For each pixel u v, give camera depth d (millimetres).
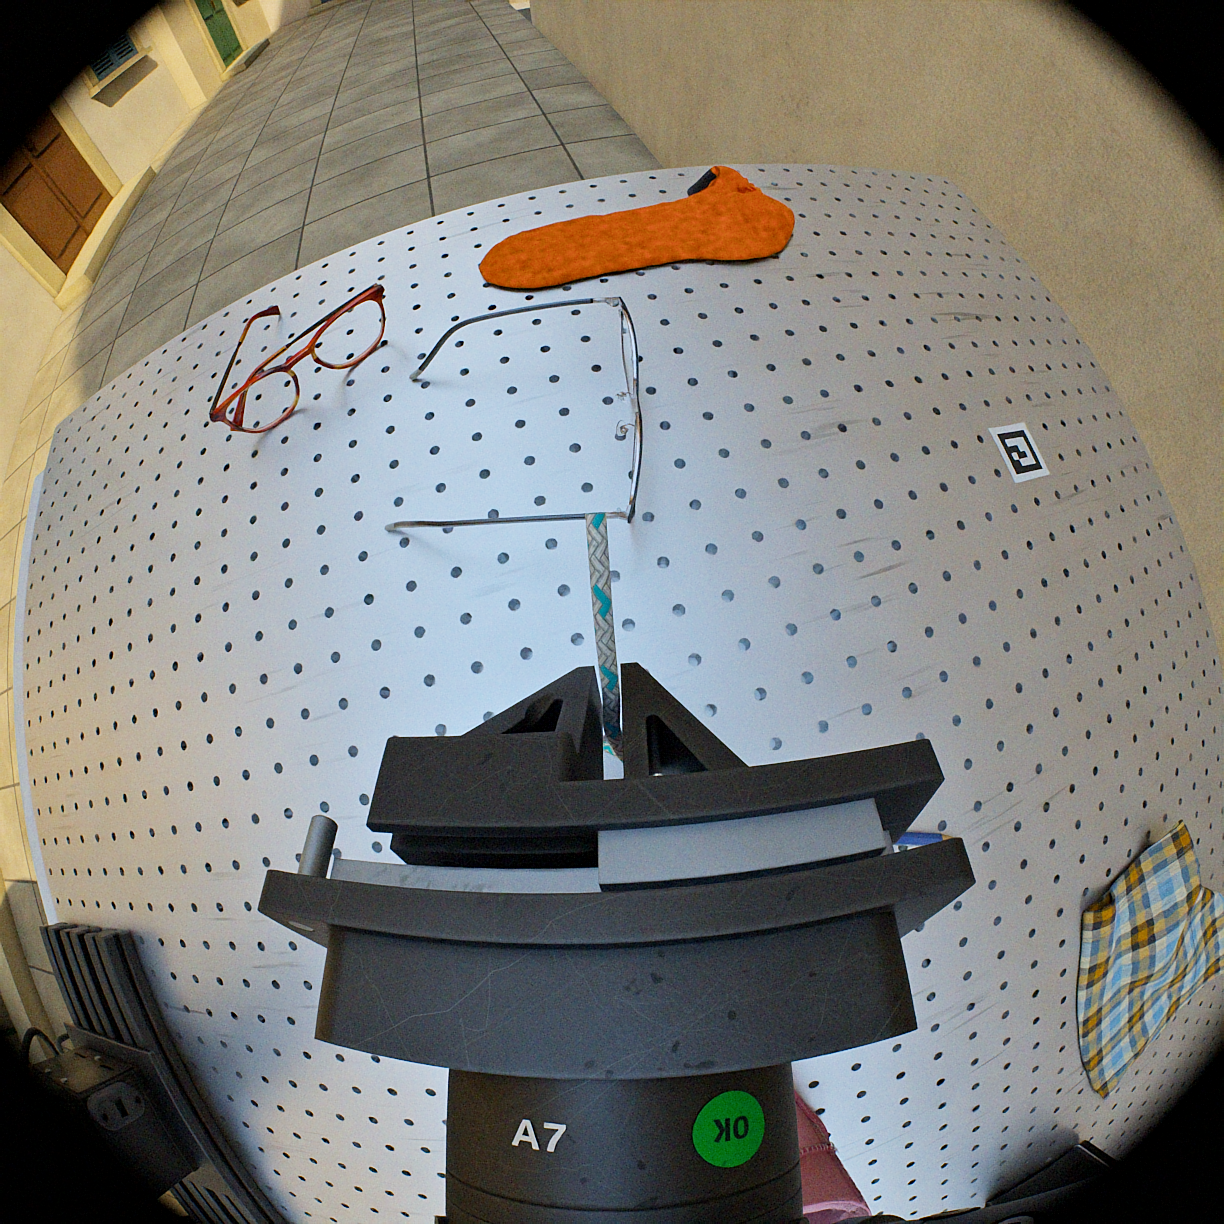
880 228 342
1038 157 341
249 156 1774
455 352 308
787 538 273
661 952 59
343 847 237
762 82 755
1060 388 302
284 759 248
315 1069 199
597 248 323
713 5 695
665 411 293
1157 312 301
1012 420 293
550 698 111
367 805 243
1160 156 183
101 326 1478
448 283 326
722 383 297
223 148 1886
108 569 280
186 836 235
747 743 248
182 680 259
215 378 317
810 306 314
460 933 59
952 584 265
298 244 1451
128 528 288
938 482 280
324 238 1446
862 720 249
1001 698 248
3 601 1142
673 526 275
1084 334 423
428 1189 174
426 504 282
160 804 239
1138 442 292
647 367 301
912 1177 164
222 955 216
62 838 228
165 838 234
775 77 708
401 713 254
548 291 320
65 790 238
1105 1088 152
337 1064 201
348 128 1726
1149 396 361
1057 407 297
